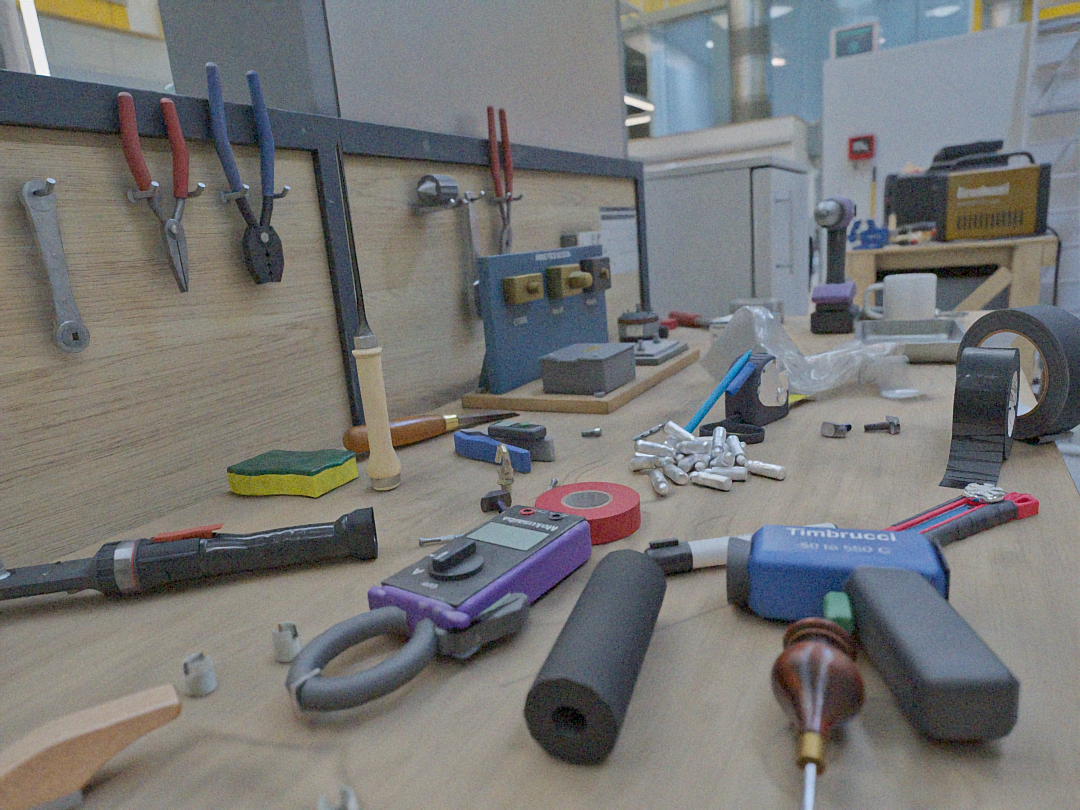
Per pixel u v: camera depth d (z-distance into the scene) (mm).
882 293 3232
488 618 370
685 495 574
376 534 523
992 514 465
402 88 978
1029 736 284
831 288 1275
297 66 846
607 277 1140
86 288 617
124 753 322
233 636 417
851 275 3180
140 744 328
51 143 588
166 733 334
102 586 464
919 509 507
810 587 362
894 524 458
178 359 694
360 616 382
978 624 362
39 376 587
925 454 618
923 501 520
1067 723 289
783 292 1875
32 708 363
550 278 1027
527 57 1262
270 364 789
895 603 319
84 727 293
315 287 842
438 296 1047
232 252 742
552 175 1335
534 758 296
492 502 574
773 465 591
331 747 314
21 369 575
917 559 349
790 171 1995
